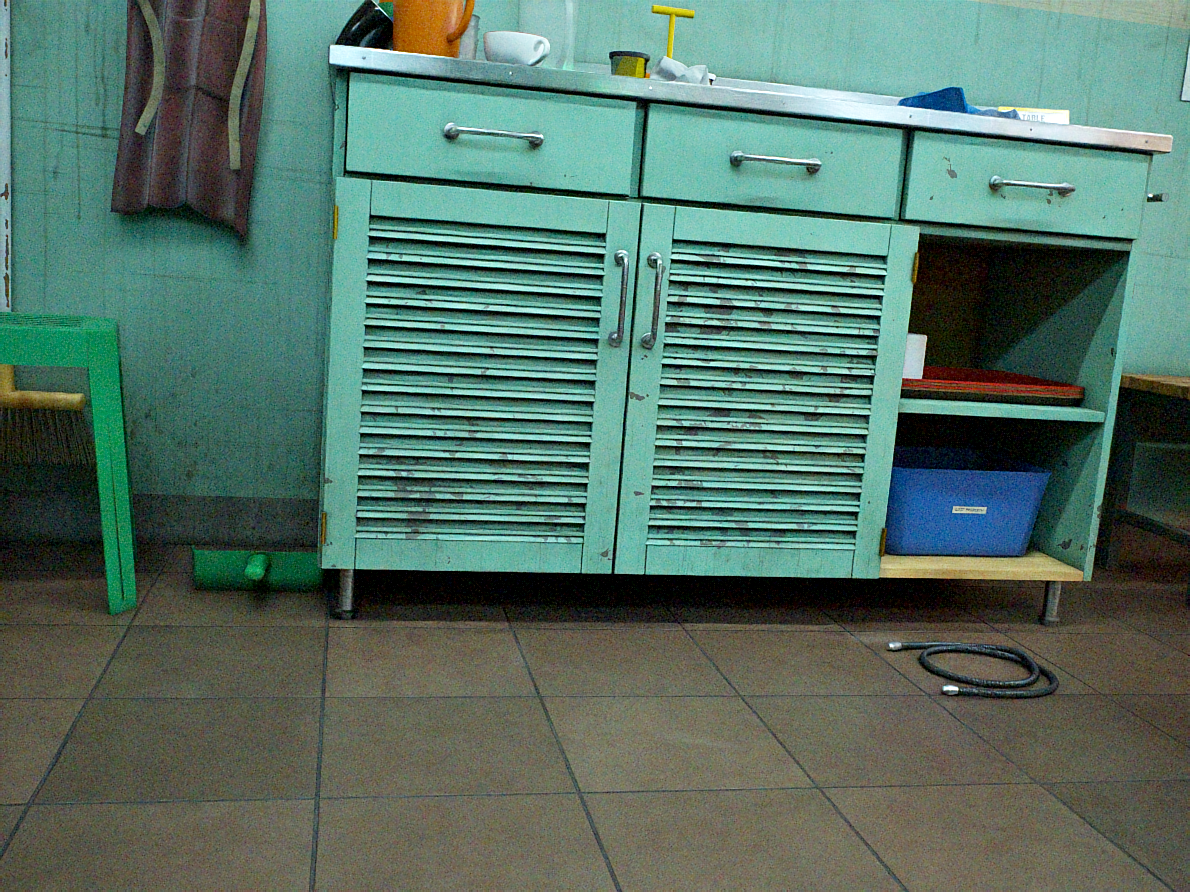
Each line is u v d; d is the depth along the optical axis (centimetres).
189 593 202.5
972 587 246.0
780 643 199.8
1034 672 191.1
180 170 217.1
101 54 215.0
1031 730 169.3
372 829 126.7
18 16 211.3
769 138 191.1
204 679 164.8
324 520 186.7
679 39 235.2
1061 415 212.7
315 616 195.5
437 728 154.3
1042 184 197.7
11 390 216.8
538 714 161.5
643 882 120.2
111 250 221.0
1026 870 128.6
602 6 231.2
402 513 190.0
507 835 127.6
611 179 187.1
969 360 258.5
